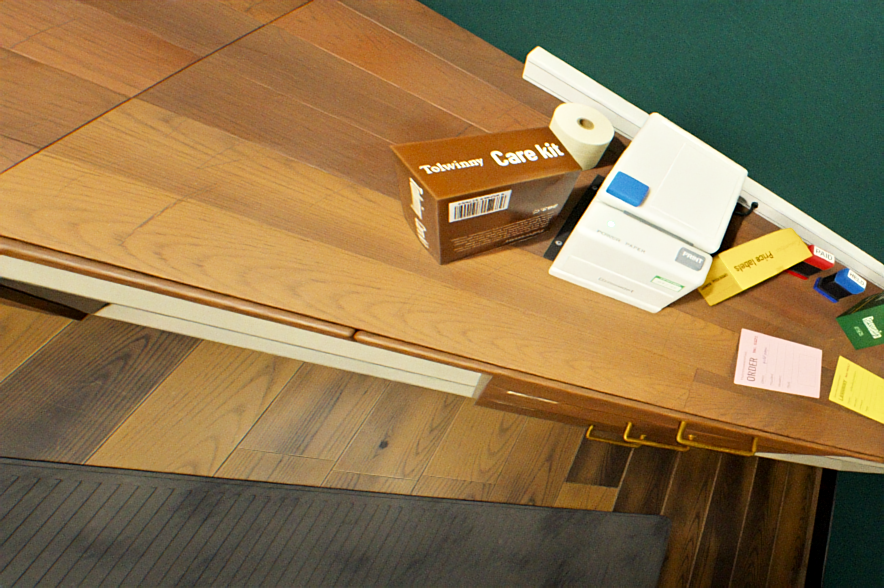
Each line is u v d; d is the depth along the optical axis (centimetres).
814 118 47.4
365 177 32.1
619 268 36.7
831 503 158.7
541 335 38.3
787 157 54.0
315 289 28.4
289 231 28.2
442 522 88.5
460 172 25.6
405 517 84.5
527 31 40.5
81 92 22.8
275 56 29.8
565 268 37.8
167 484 64.5
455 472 93.2
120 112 23.7
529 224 36.3
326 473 78.7
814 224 65.4
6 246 19.8
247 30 29.0
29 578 53.1
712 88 45.1
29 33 21.8
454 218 27.7
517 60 43.7
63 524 56.3
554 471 107.3
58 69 22.3
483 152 26.8
